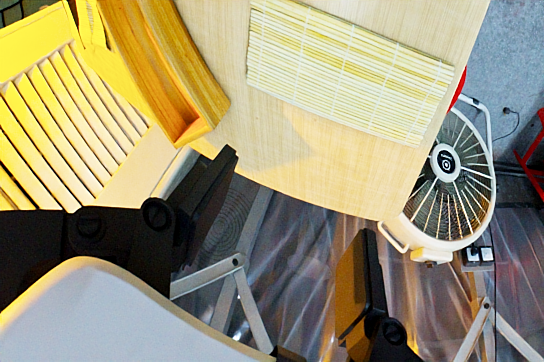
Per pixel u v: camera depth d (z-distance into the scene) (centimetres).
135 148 33.1
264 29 24.3
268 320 111.1
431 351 86.4
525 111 129.4
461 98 119.2
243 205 119.3
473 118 128.5
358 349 5.5
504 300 181.3
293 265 111.3
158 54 24.2
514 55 115.4
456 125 109.6
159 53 24.2
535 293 189.8
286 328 112.8
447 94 29.2
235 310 69.9
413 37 26.3
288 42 25.2
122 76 26.6
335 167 33.5
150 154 36.5
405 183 35.3
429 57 26.6
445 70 26.7
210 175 6.1
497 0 104.7
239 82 27.6
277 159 32.9
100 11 16.7
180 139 25.4
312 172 34.0
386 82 27.2
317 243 181.5
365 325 6.0
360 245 9.0
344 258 9.5
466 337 57.5
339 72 26.6
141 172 32.0
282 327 112.0
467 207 82.8
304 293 142.1
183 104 27.6
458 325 155.3
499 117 129.6
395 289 172.4
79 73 23.8
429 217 69.2
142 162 33.4
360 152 32.4
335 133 30.9
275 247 124.9
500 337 88.3
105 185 21.9
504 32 110.5
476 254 83.9
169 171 39.5
